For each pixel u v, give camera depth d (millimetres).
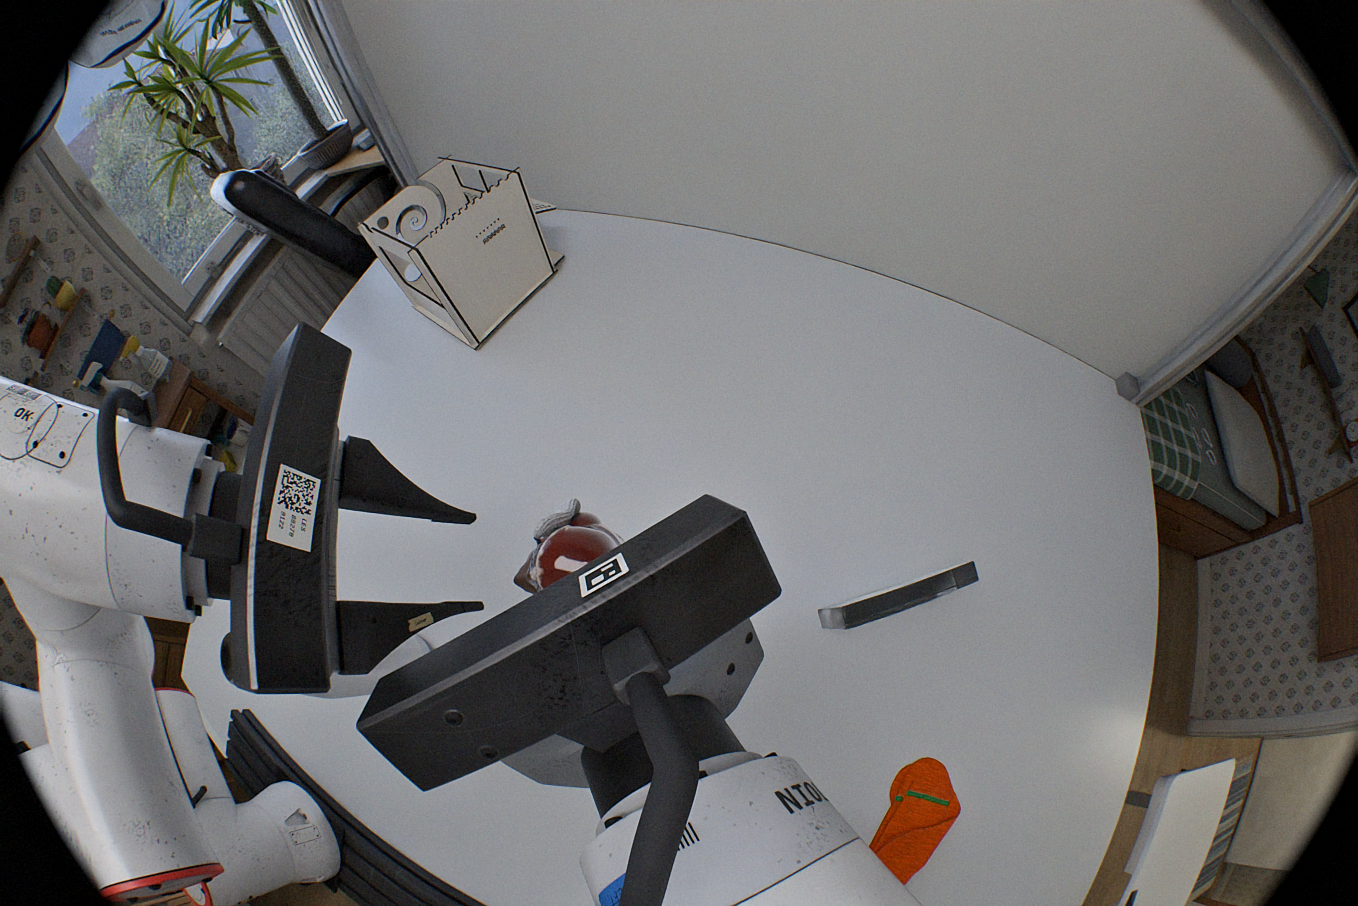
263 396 100
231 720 323
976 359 548
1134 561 405
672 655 99
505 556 449
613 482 483
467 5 324
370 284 658
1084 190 319
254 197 469
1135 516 433
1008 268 490
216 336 812
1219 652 678
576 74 436
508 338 575
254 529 75
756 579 105
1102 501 448
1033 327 556
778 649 405
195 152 422
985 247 481
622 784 98
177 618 71
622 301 594
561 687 90
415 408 533
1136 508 438
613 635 94
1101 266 390
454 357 566
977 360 547
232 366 913
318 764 324
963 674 378
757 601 106
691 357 550
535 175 636
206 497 88
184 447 82
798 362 544
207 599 85
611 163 581
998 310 567
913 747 350
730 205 600
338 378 117
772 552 447
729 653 142
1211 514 717
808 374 537
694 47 372
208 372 815
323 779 316
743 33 339
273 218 535
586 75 436
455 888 275
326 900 562
